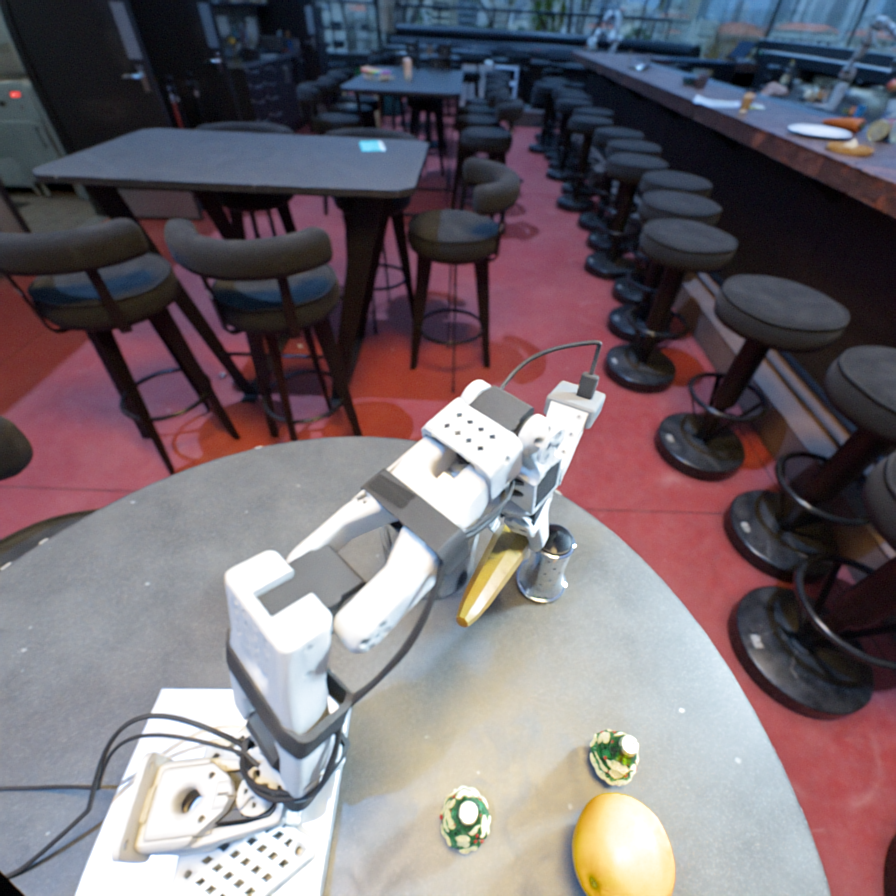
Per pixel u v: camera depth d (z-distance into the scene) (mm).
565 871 314
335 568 210
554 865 316
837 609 1201
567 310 2985
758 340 1467
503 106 3096
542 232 4023
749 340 1491
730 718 387
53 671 392
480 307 2203
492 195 1623
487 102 3565
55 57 3115
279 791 250
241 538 497
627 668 414
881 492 943
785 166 2389
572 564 491
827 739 1247
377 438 620
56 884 296
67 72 3177
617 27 7614
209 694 370
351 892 302
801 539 1647
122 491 1769
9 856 303
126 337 2555
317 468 576
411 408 2202
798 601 1227
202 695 369
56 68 3159
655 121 4069
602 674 409
